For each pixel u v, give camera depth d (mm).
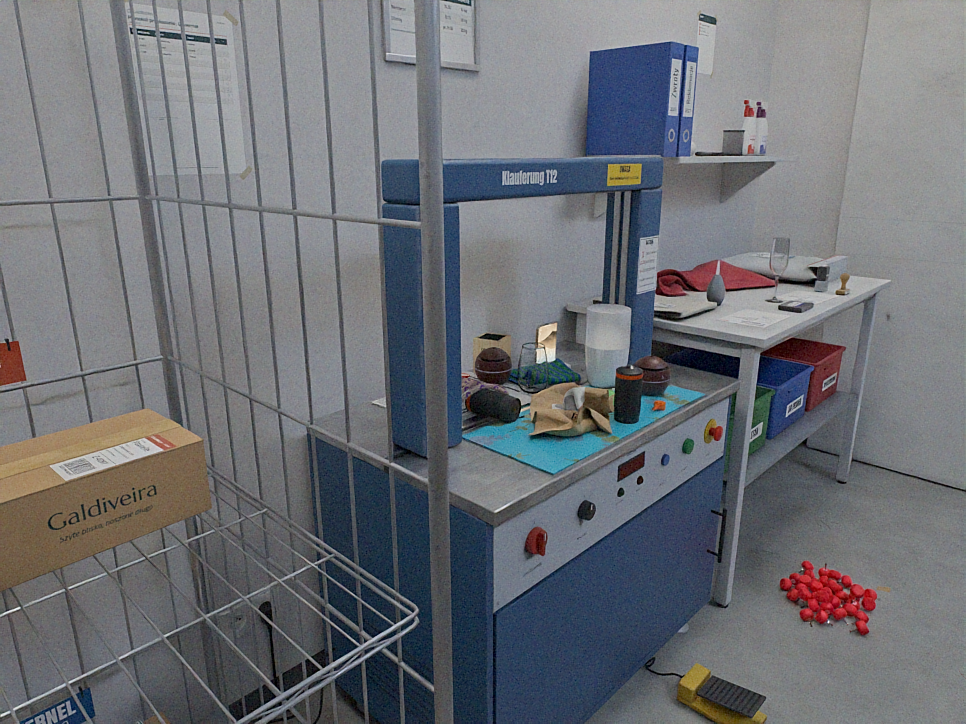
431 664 1398
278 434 1599
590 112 2163
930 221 2768
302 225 1537
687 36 2549
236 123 1382
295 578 1106
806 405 2639
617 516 1520
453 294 1326
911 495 2858
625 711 1754
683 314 2046
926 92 2688
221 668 1458
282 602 1704
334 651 1698
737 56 2861
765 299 2360
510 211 2030
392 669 1514
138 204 1279
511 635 1298
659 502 1654
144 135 1262
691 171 2771
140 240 1294
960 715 1739
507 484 1254
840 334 3099
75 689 1372
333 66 1515
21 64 1109
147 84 1249
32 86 1065
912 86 2716
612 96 2097
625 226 1793
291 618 1735
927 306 2837
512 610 1283
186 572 1498
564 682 1485
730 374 2787
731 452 2015
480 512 1185
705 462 1819
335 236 824
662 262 2746
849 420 2882
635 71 2027
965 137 2631
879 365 3012
